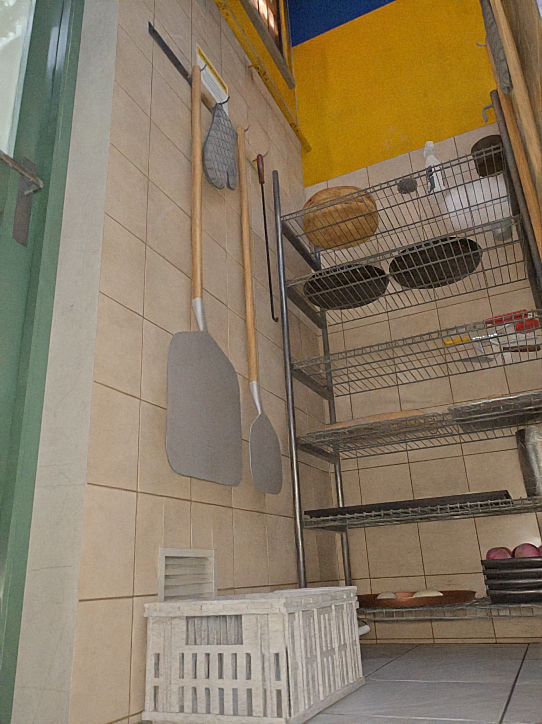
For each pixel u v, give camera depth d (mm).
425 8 2768
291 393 1886
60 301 1211
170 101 1639
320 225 2217
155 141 1511
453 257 1940
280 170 2455
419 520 2028
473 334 2154
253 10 2479
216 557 1358
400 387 2214
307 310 2227
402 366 2238
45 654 944
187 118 1718
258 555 1560
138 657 1055
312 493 2020
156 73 1596
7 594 973
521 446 1630
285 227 2174
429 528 2005
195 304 1446
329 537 2085
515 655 1549
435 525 1999
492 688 1145
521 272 2148
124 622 1040
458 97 2523
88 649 951
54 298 1222
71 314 1182
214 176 1687
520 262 2162
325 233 2270
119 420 1144
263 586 1554
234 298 1760
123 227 1295
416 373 2204
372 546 2071
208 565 1347
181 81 1733
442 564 1950
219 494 1438
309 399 2193
